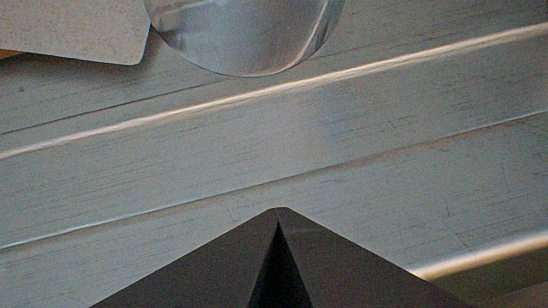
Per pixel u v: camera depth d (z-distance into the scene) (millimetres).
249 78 434
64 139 420
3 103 431
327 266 119
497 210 406
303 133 426
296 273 121
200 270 118
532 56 445
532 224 404
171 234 400
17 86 435
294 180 412
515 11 456
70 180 415
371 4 456
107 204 410
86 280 390
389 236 401
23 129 422
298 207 406
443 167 415
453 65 442
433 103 433
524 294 669
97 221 406
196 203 407
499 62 443
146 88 435
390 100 434
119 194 412
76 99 432
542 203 408
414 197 408
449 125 429
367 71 440
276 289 140
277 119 429
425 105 433
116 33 436
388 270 117
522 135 422
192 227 401
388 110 431
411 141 425
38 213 408
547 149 419
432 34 446
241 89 432
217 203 406
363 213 405
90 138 424
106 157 420
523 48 447
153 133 425
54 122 423
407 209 406
